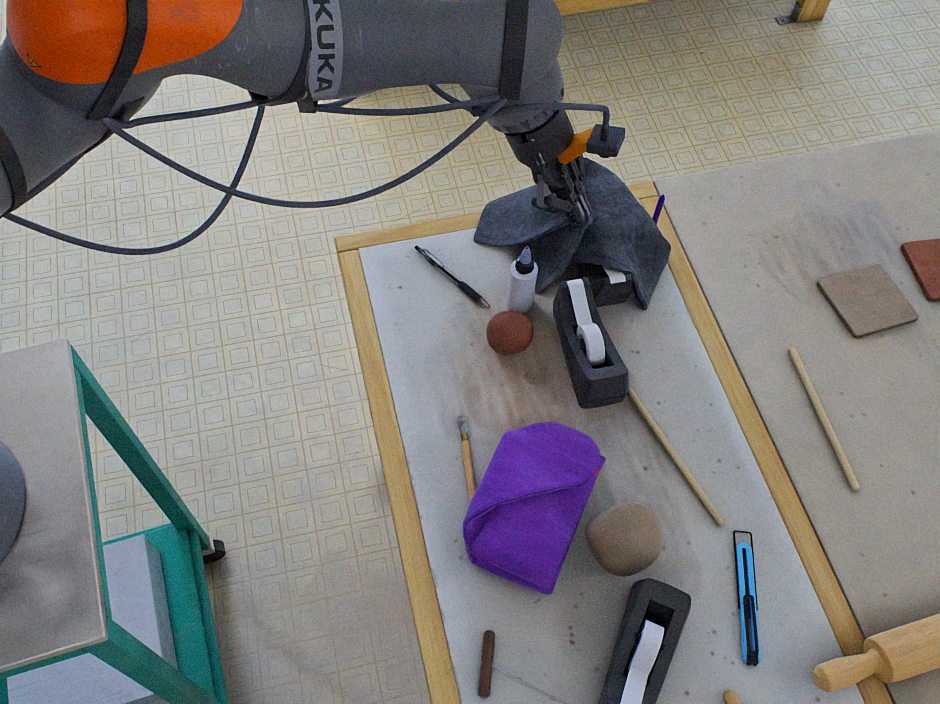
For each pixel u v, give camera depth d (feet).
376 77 2.901
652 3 8.964
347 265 4.020
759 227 4.139
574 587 3.289
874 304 3.893
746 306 3.919
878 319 3.855
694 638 3.204
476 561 3.274
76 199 7.649
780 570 3.331
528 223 3.996
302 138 8.030
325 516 6.239
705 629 3.220
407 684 5.688
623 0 8.098
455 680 3.131
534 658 3.163
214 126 8.090
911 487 3.501
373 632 5.846
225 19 2.567
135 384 6.756
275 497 6.308
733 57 8.583
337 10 2.747
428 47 2.838
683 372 3.750
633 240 3.847
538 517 3.280
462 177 7.820
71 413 3.511
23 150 2.557
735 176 4.294
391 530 6.190
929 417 3.654
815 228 4.138
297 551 6.113
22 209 7.589
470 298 3.932
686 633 3.212
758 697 3.107
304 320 7.058
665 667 3.025
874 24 8.831
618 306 3.916
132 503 6.282
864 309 3.880
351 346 6.940
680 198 4.225
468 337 3.828
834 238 4.108
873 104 8.282
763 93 8.345
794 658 3.174
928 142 4.410
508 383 3.715
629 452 3.561
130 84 2.596
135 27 2.411
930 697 3.112
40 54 2.443
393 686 5.681
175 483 6.358
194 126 8.087
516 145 3.437
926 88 8.393
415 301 3.921
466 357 3.777
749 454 3.564
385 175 7.824
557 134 3.395
